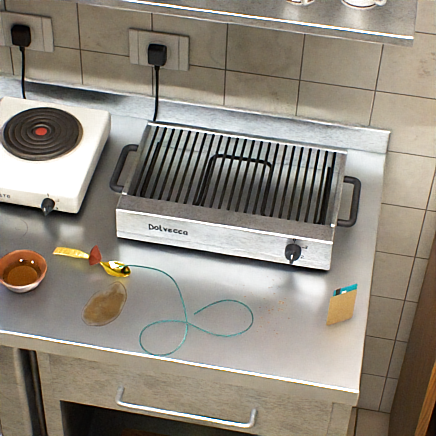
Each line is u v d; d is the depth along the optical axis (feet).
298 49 6.917
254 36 6.911
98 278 6.463
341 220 6.563
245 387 6.134
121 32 7.085
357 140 7.294
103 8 6.978
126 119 7.509
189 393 6.274
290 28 5.709
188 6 5.751
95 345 6.106
